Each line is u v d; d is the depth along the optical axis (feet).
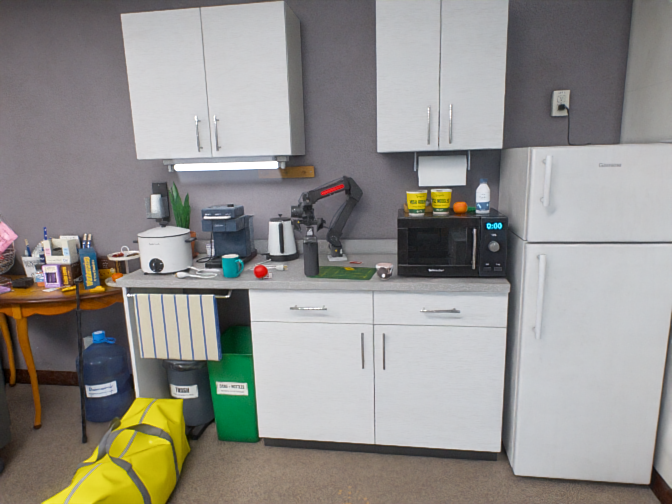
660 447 6.241
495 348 6.501
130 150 8.671
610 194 5.641
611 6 7.063
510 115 7.587
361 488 6.621
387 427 6.998
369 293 6.604
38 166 9.015
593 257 5.822
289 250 7.999
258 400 7.227
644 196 5.590
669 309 5.817
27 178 9.103
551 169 5.508
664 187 5.538
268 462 7.248
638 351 5.980
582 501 6.254
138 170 8.730
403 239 6.518
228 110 7.190
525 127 7.592
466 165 7.304
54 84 8.621
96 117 8.635
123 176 8.799
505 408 7.182
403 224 6.474
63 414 8.820
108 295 8.064
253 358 7.392
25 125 8.877
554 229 5.821
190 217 8.773
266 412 7.250
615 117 7.368
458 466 7.026
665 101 6.132
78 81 8.541
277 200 8.457
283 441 7.598
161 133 7.424
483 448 6.841
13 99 8.802
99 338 8.495
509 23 7.312
